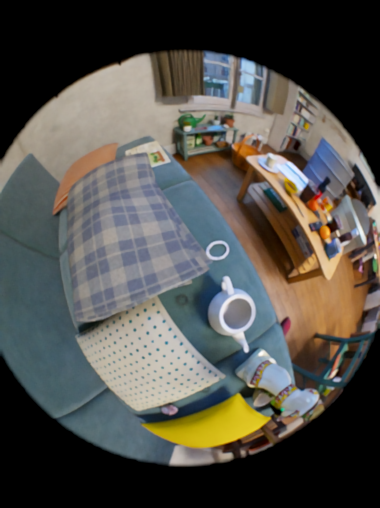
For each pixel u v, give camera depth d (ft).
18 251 0.667
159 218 1.301
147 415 0.828
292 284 2.636
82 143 1.884
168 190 1.648
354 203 0.898
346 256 2.692
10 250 0.503
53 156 1.497
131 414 0.851
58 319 1.067
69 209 1.260
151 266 1.111
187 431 0.506
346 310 2.059
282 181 1.884
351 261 2.578
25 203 0.795
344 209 1.225
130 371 0.806
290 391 0.339
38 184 1.086
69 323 1.231
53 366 0.528
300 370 1.481
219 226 1.480
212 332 1.193
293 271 2.720
